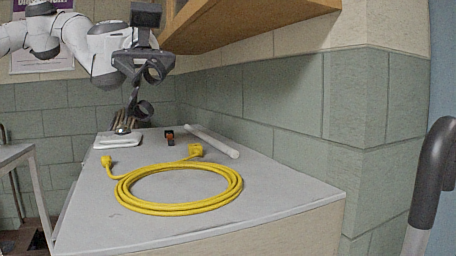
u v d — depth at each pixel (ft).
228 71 3.425
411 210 0.741
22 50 4.802
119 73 2.107
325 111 1.870
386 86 1.600
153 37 1.889
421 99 1.846
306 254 1.625
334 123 1.794
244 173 2.159
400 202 1.908
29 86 5.010
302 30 2.017
